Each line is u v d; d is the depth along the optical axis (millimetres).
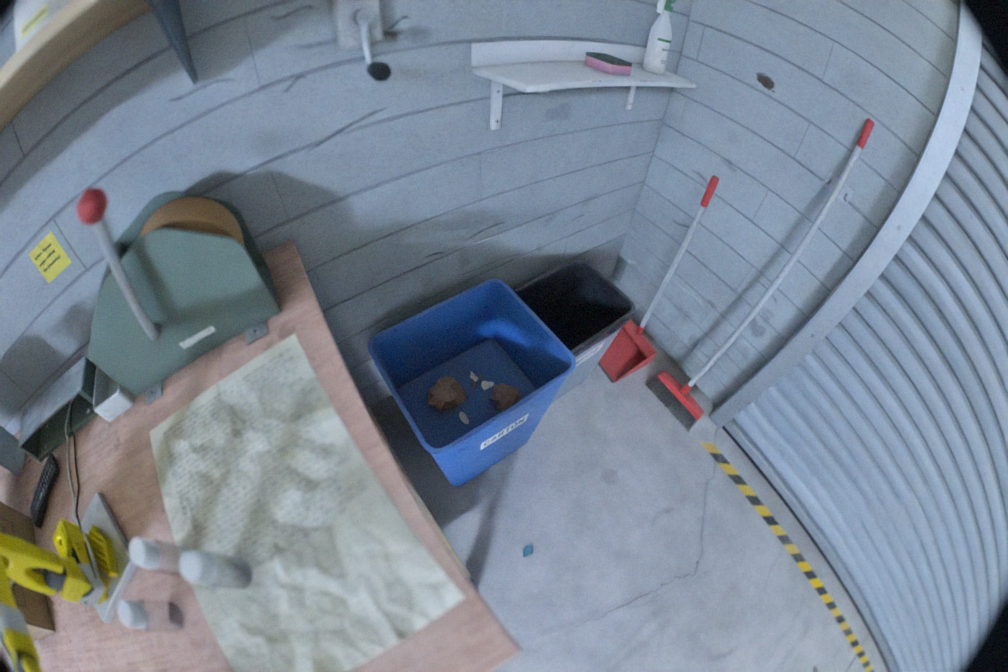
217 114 377
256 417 407
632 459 1257
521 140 781
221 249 378
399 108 565
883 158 435
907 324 503
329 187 601
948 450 383
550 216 1059
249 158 464
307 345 477
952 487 342
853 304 644
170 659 193
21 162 143
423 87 557
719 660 759
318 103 472
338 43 397
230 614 257
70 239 297
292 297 530
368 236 738
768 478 1146
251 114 415
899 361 552
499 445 1023
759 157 784
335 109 498
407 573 315
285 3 313
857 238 609
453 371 1119
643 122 965
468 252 967
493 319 1115
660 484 1195
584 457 1265
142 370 388
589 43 642
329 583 300
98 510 271
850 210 597
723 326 1197
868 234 571
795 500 1032
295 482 363
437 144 670
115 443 352
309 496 355
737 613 861
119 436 360
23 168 152
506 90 654
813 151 621
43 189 208
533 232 1069
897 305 523
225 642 233
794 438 997
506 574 1020
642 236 1363
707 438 1297
